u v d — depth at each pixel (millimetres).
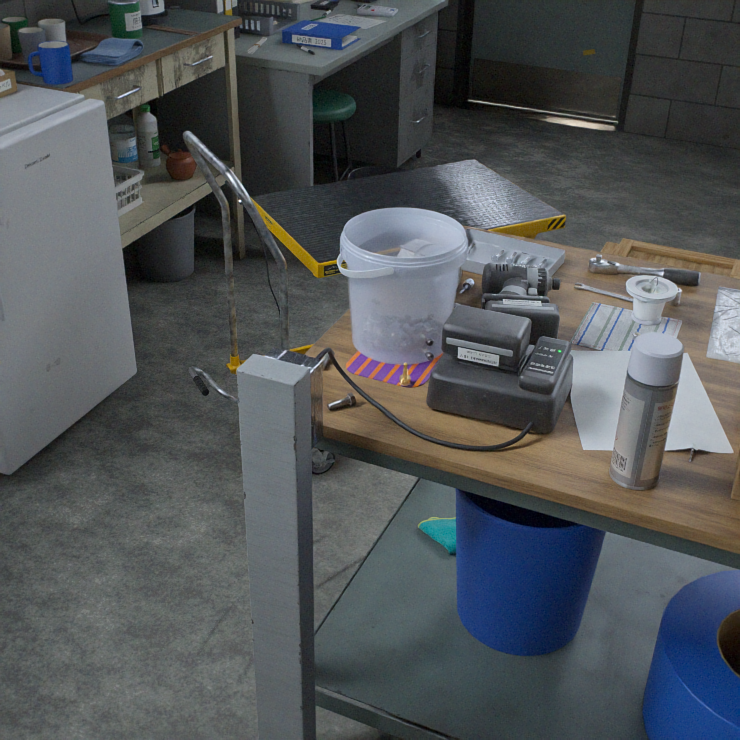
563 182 4603
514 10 5259
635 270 1924
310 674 1622
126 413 2979
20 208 2451
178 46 3144
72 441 2857
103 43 2991
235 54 3615
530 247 2002
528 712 1807
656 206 4385
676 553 2170
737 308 1834
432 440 1464
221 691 2121
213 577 2407
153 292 3625
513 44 5345
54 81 2733
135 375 3156
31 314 2577
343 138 4528
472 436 1482
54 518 2576
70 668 2165
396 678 1867
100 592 2358
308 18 4094
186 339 3349
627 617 2008
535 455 1446
